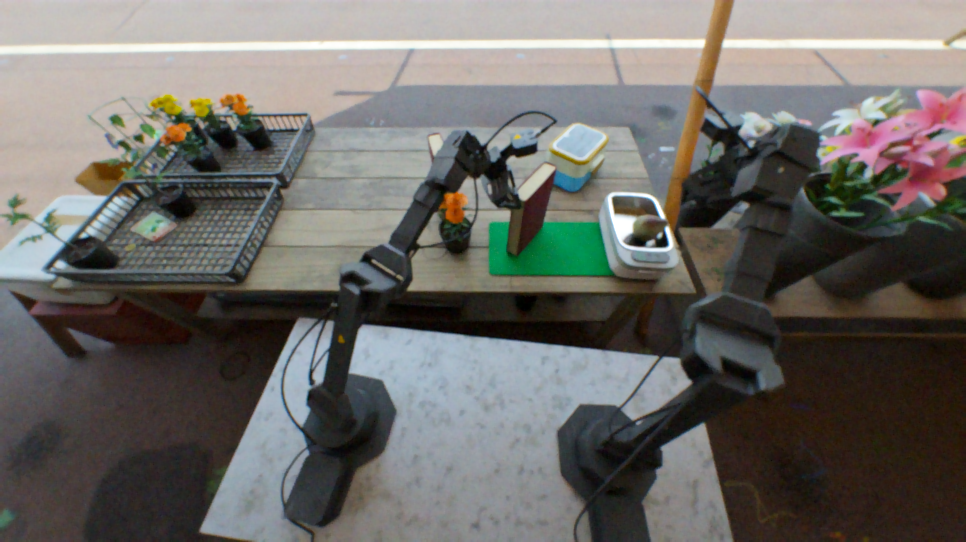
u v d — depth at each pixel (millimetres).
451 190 549
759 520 970
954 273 927
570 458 683
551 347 829
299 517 597
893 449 1068
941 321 1237
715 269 1075
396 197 1029
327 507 611
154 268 881
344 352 549
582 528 625
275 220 980
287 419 740
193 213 995
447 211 771
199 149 1052
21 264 950
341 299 520
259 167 1120
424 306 1184
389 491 662
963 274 913
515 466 684
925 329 1282
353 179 1079
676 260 788
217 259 896
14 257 965
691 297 1238
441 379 787
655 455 530
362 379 780
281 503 652
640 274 809
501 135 1206
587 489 653
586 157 939
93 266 844
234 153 1159
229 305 1233
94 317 1075
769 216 412
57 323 1119
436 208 572
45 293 1001
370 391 764
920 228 781
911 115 568
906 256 827
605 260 880
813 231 765
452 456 696
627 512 596
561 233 934
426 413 744
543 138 1193
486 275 861
